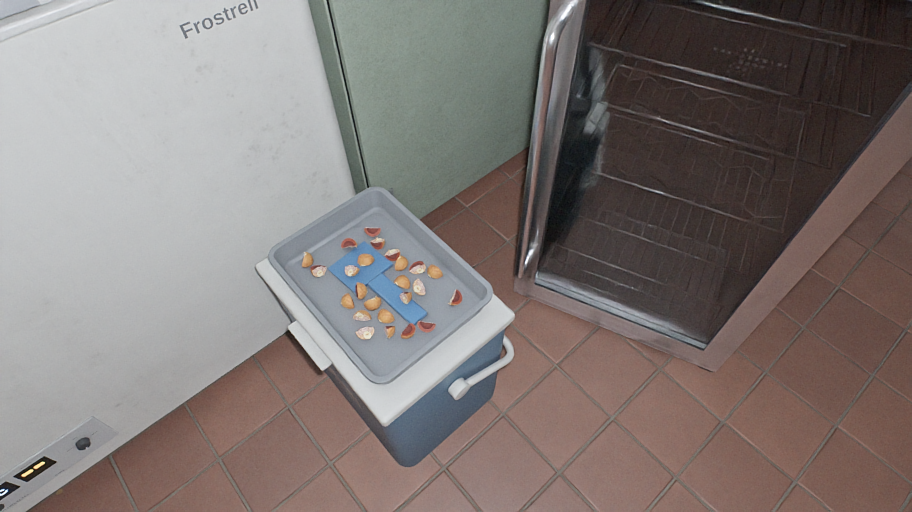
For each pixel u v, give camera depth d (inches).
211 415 43.49
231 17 26.47
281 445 42.02
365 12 33.43
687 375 44.80
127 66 24.65
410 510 39.14
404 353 32.02
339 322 33.31
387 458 41.29
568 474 40.43
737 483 39.86
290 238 35.08
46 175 25.17
